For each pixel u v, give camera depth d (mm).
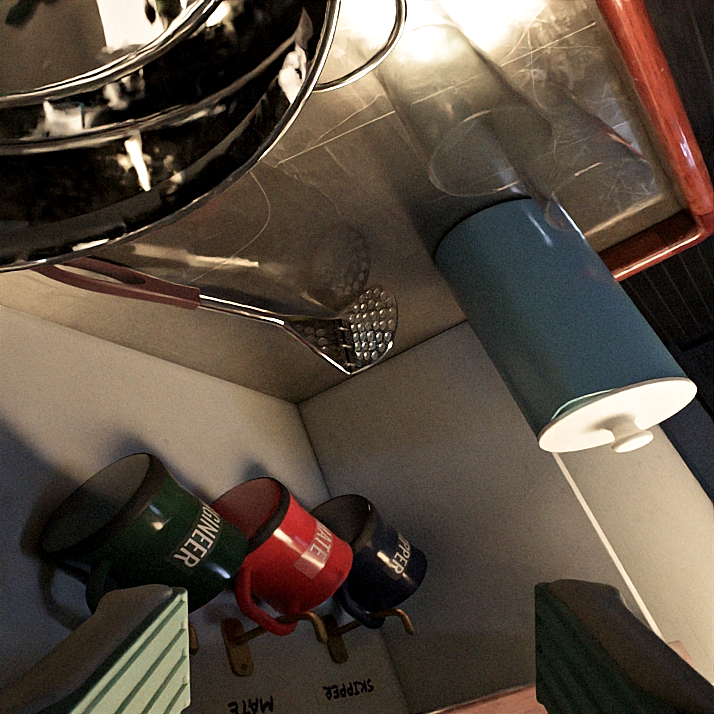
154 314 630
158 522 438
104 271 554
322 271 639
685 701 81
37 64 294
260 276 622
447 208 606
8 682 391
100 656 98
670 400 547
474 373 759
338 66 451
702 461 3028
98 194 265
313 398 852
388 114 497
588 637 102
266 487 565
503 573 670
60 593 451
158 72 271
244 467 696
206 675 503
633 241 720
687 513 686
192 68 261
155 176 260
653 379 510
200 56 259
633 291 2717
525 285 565
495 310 578
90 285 533
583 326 538
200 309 641
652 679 87
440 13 435
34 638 419
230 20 246
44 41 299
